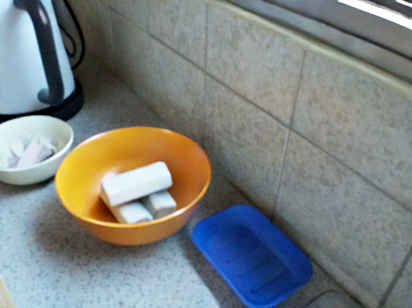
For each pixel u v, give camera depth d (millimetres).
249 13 400
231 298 388
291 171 414
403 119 287
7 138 536
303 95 364
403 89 280
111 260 419
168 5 517
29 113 591
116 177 431
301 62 355
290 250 417
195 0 462
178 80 561
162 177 441
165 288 394
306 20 349
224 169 532
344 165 353
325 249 409
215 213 447
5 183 508
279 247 428
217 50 457
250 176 484
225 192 511
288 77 373
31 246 429
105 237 388
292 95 377
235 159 500
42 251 424
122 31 674
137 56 655
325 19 340
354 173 345
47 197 491
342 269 397
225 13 423
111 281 398
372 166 325
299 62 356
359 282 382
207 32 466
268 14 386
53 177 522
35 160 513
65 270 406
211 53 469
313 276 413
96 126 624
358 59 316
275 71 386
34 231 446
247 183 495
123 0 630
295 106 378
